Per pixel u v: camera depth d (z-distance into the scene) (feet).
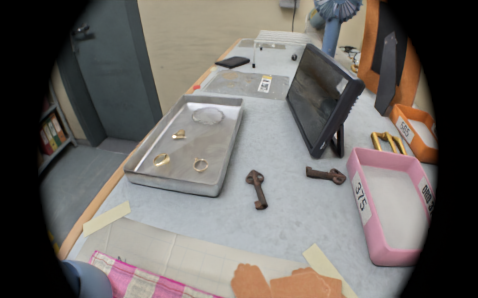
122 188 0.750
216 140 0.957
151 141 0.914
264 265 0.536
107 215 0.652
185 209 0.679
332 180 0.768
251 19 2.869
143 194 0.728
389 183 0.721
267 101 1.300
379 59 1.296
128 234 0.603
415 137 0.865
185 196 0.721
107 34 3.988
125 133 5.913
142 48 3.521
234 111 1.175
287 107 1.234
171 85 3.917
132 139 6.002
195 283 0.501
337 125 0.746
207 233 0.611
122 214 0.658
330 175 0.757
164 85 3.954
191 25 3.114
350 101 0.680
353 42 2.688
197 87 1.497
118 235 0.598
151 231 0.614
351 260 0.531
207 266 0.535
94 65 4.587
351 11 1.011
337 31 1.089
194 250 0.570
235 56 2.090
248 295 0.475
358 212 0.652
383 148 0.918
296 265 0.532
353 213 0.650
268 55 2.198
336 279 0.453
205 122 1.085
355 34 2.612
